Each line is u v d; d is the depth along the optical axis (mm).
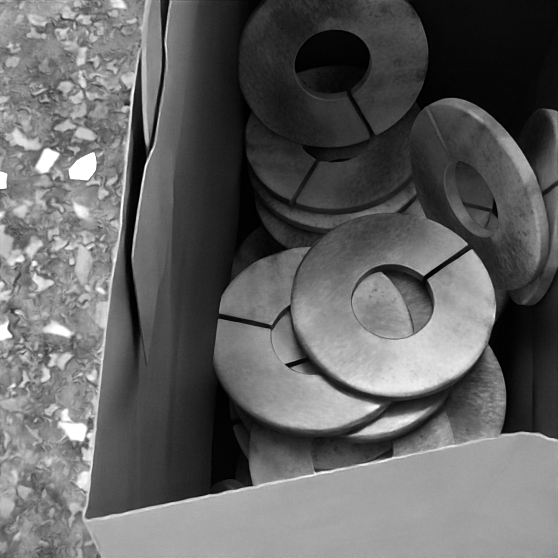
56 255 500
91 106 528
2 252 499
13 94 529
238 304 408
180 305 315
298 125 442
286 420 389
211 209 372
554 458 162
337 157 457
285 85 431
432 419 402
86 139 522
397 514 187
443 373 390
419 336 397
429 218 437
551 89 431
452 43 451
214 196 376
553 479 169
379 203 437
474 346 395
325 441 405
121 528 159
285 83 431
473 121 384
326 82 465
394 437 395
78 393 477
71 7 548
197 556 188
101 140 522
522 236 388
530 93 475
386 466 158
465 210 421
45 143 520
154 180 185
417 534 204
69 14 546
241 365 398
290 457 399
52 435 470
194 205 323
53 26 544
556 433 373
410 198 439
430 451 156
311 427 388
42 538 455
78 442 470
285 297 409
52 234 504
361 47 459
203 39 305
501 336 479
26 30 542
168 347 293
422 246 412
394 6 414
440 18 435
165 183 204
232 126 410
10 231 503
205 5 306
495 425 411
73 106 528
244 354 400
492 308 401
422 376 390
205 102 324
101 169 516
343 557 211
